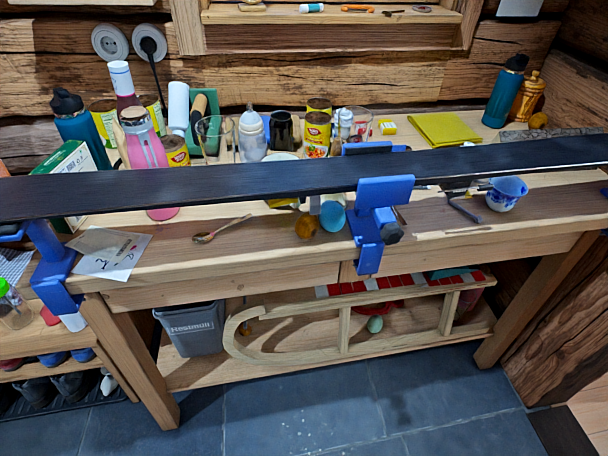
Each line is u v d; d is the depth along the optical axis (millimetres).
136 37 837
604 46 930
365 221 725
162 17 898
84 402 1264
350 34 931
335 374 1380
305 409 1281
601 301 989
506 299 1380
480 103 1195
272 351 1218
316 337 1264
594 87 968
